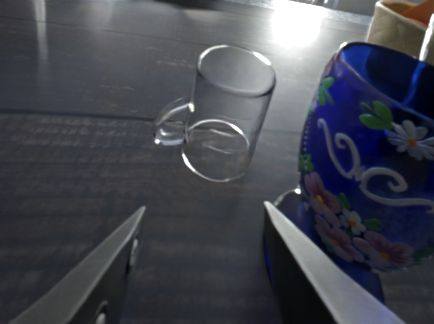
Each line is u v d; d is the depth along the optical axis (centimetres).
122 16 42.9
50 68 27.7
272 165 22.4
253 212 18.5
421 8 46.4
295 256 6.9
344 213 11.2
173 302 13.8
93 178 18.4
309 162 12.8
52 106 23.3
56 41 32.5
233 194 19.4
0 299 12.9
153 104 26.1
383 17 43.7
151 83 29.0
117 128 22.5
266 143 24.5
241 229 17.4
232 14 55.0
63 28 35.6
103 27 38.2
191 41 40.1
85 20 39.0
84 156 19.7
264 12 60.8
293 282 6.9
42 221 15.7
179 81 30.4
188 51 37.2
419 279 17.4
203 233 16.7
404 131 9.4
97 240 15.4
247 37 45.9
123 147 21.0
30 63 27.8
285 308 7.3
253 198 19.4
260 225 17.9
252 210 18.6
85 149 20.2
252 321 13.8
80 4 43.7
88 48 32.5
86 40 34.1
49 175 18.0
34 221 15.7
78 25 37.2
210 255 15.8
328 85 12.4
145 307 13.5
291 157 23.6
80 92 25.5
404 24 39.2
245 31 48.2
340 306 5.5
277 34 50.1
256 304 14.4
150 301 13.7
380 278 16.9
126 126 22.9
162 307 13.6
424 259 10.7
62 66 28.4
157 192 18.4
